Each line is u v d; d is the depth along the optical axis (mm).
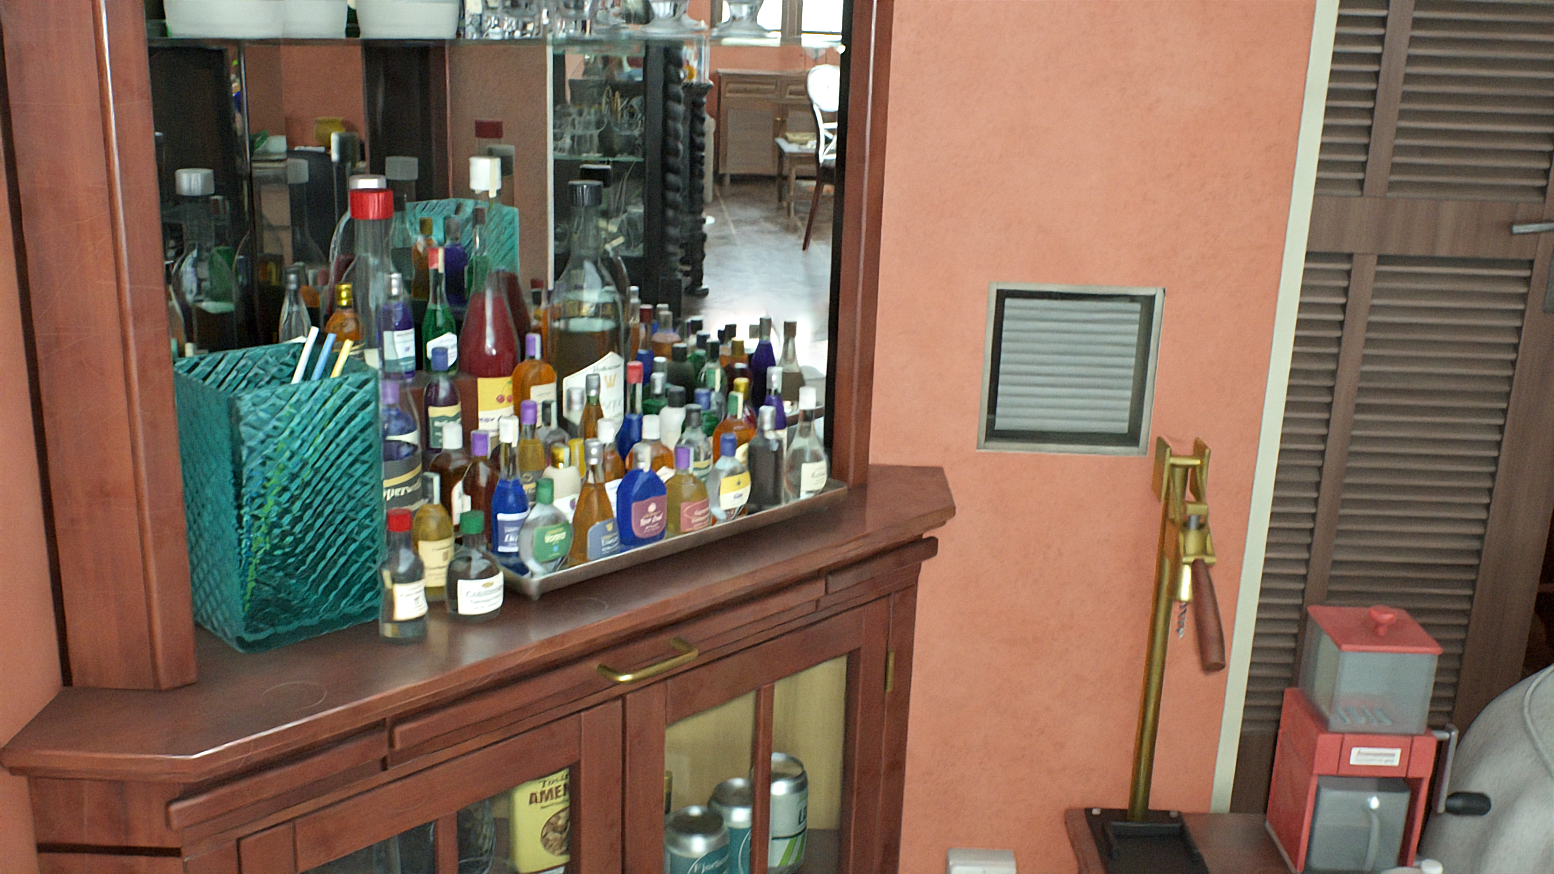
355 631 1145
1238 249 1544
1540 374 2294
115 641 1029
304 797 1062
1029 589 1653
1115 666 1679
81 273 956
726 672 1357
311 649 1112
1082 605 1658
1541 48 2171
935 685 1687
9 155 935
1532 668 3242
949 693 1690
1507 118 2202
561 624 1171
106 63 914
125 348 966
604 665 1217
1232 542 1636
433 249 1383
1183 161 1519
